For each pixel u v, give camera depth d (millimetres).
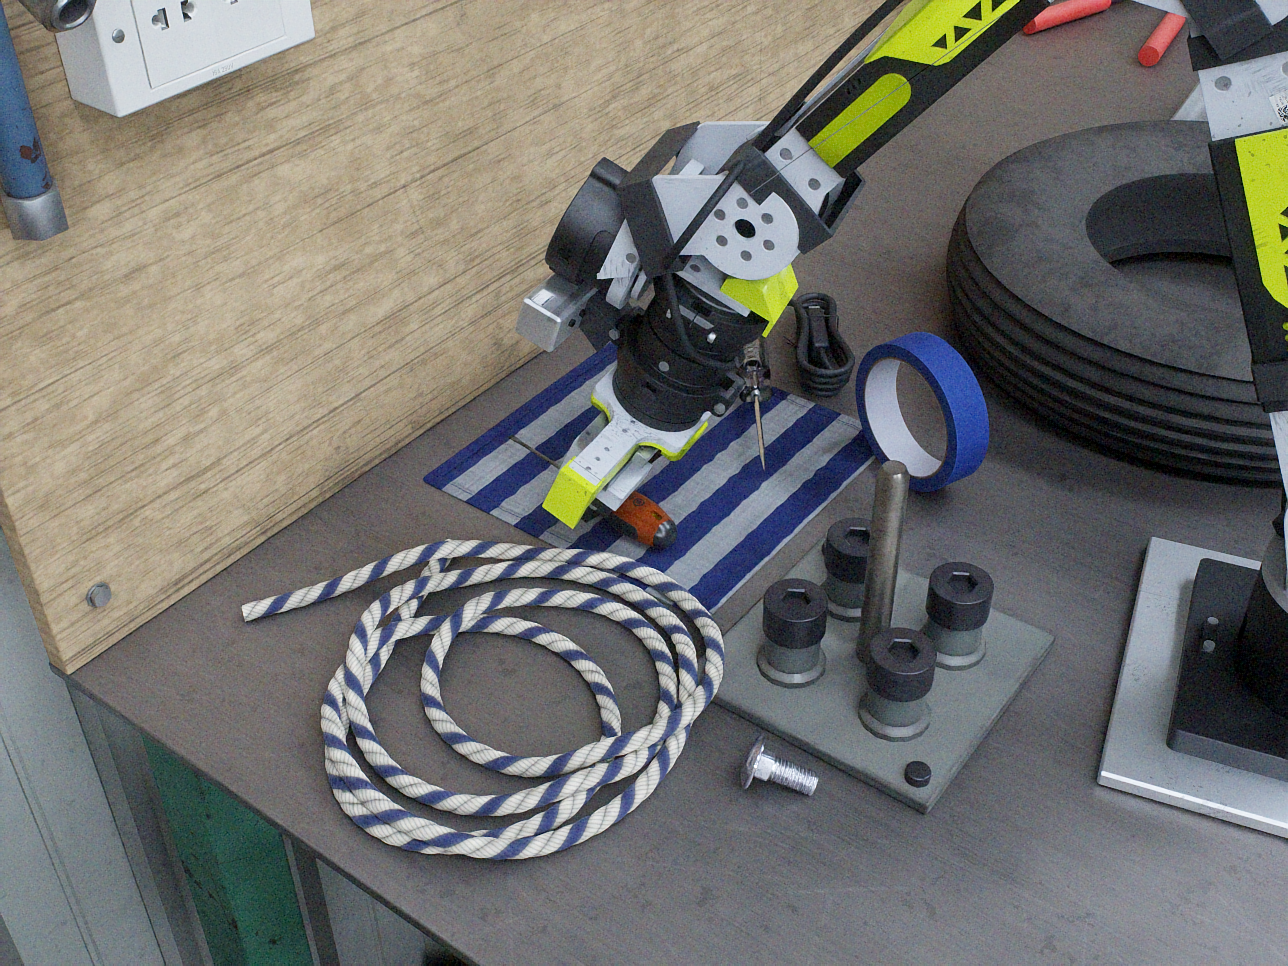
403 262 906
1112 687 796
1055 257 982
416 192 892
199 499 840
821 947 669
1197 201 1119
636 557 882
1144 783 730
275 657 820
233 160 769
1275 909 683
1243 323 921
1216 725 740
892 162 1302
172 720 783
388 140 856
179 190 748
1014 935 673
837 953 667
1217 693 757
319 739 772
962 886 695
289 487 898
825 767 753
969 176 1279
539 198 993
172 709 790
